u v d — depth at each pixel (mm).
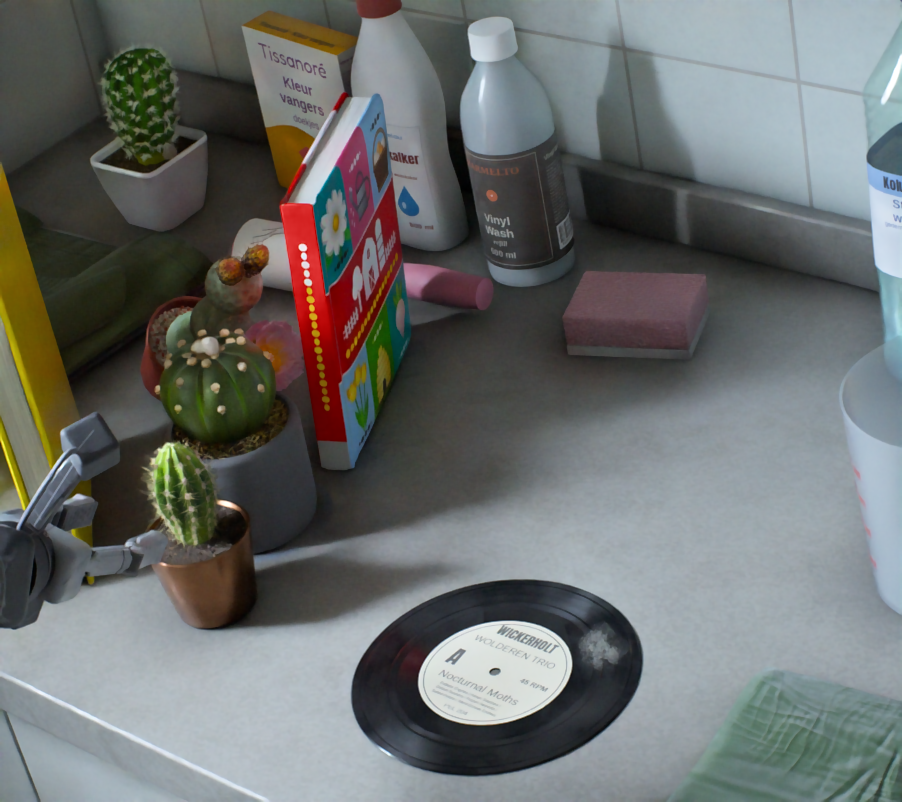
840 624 1350
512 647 1383
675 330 1596
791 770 1241
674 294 1620
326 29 1807
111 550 1274
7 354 1415
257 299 1561
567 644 1376
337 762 1326
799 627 1354
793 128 1626
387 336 1620
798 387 1557
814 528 1429
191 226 1895
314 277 1482
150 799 1477
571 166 1766
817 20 1559
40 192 1995
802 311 1633
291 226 1464
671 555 1431
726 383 1576
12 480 1628
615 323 1609
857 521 1427
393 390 1640
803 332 1611
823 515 1438
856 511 1435
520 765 1296
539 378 1620
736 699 1285
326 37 1795
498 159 1662
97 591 1502
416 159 1747
